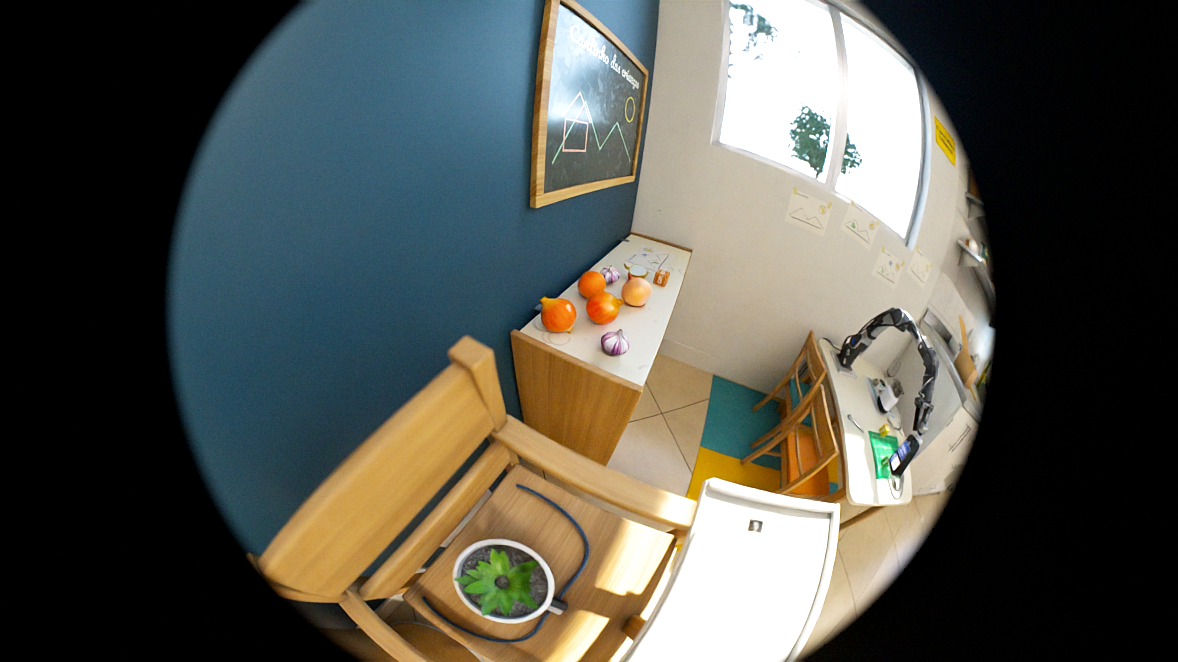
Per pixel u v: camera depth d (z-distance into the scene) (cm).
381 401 29.1
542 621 17.2
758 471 84.9
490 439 36.0
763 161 79.8
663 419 111.9
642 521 72.8
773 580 11.2
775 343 109.2
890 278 57.4
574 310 54.5
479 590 15.2
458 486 25.9
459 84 22.3
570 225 65.1
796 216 78.0
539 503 36.2
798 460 54.3
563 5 24.3
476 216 36.4
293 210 12.2
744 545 16.7
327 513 7.2
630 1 38.0
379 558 26.4
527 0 19.6
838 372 70.3
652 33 59.0
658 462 93.9
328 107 10.4
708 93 70.7
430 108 21.1
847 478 35.0
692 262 113.8
